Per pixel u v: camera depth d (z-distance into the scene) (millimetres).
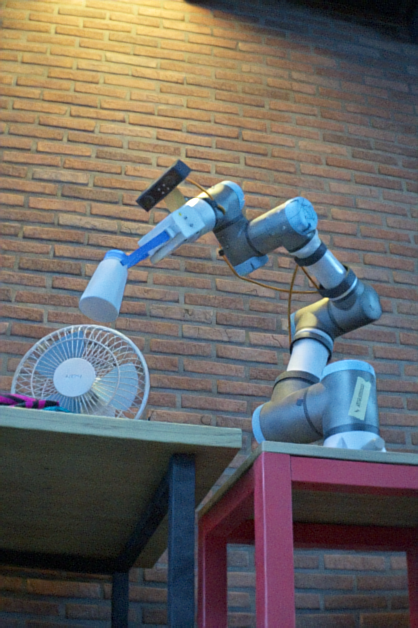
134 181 2258
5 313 1999
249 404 2028
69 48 2443
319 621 1808
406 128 2575
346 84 2609
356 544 1467
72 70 2403
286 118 2484
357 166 2454
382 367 2150
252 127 2436
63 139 2278
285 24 2685
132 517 1452
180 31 2571
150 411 1963
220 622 1340
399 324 2224
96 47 2462
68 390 1654
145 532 1430
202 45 2560
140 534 1441
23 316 2006
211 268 2182
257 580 1122
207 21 2614
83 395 1685
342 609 1833
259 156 2394
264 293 2179
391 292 2267
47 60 2398
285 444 1193
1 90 2311
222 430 1183
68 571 1685
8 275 2049
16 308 2012
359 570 1886
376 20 2804
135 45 2502
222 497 1348
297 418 1459
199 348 2067
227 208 1578
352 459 1210
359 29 2759
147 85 2432
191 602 1094
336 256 2284
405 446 2062
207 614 1341
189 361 2045
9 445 1177
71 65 2407
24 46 2408
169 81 2456
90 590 1739
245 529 1430
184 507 1155
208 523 1395
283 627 1068
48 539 1584
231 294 2160
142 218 2207
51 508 1417
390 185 2447
